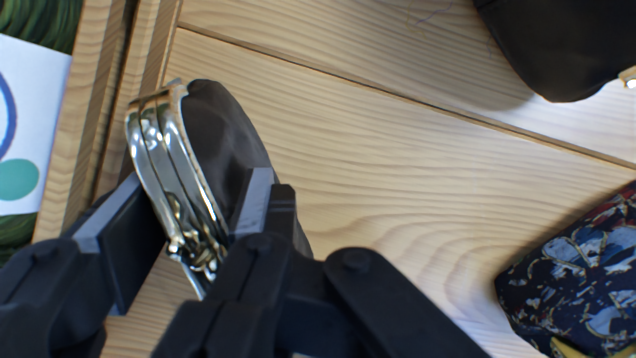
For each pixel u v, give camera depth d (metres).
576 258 0.170
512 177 0.191
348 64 0.185
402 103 0.187
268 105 0.186
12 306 0.061
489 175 0.191
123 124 0.161
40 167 0.142
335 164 0.190
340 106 0.187
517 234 0.194
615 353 0.139
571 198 0.193
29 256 0.078
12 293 0.071
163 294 0.196
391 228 0.193
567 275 0.167
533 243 0.195
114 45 0.134
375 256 0.077
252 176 0.113
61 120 0.127
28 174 0.139
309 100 0.186
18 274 0.075
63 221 0.133
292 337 0.080
